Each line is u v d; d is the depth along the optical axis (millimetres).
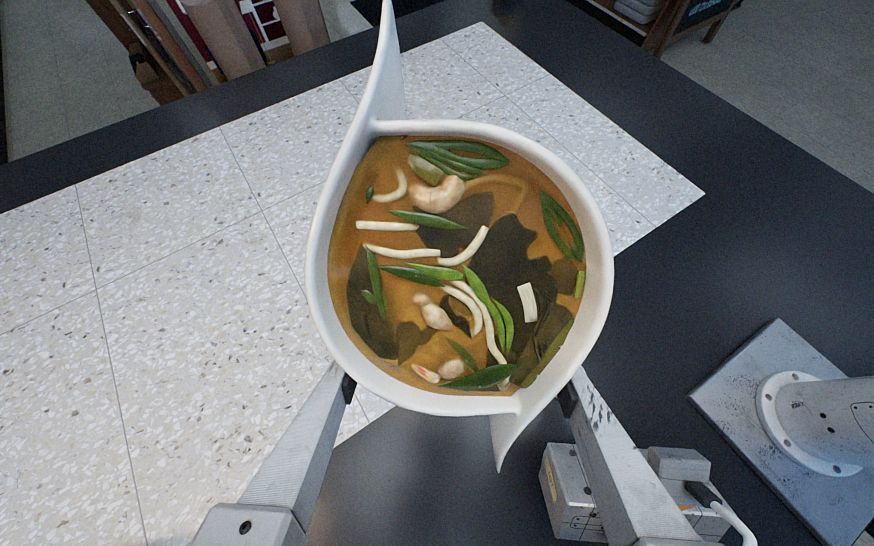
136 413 436
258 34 932
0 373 462
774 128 1770
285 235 556
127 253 545
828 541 356
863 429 321
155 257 541
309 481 84
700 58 2048
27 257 545
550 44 784
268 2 887
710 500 203
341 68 757
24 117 1909
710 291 499
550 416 427
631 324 479
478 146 86
